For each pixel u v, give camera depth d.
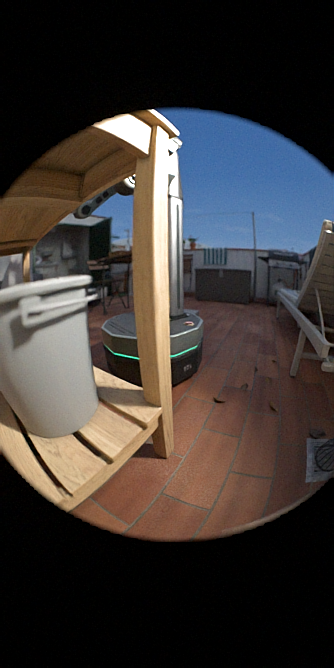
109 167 0.245
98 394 0.344
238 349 1.114
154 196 0.208
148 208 0.217
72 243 4.503
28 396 0.159
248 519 0.160
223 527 0.153
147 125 0.141
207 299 3.053
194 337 0.733
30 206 0.214
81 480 0.136
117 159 0.230
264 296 3.014
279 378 0.746
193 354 0.753
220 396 0.672
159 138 0.168
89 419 0.261
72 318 0.213
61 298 0.185
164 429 0.344
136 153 0.170
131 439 0.236
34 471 0.112
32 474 0.104
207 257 3.309
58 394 0.196
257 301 3.098
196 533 0.144
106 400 0.328
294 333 1.367
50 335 0.177
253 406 0.587
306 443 0.344
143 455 0.397
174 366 0.688
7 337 0.128
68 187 0.269
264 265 2.846
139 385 0.693
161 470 0.348
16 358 0.141
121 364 0.689
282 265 2.252
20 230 0.337
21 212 0.232
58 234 3.922
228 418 0.544
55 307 0.160
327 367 0.385
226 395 0.675
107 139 0.115
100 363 0.938
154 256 0.238
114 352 0.684
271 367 0.858
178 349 0.680
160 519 0.191
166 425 0.350
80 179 0.288
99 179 0.267
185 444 0.444
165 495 0.267
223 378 0.802
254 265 2.865
